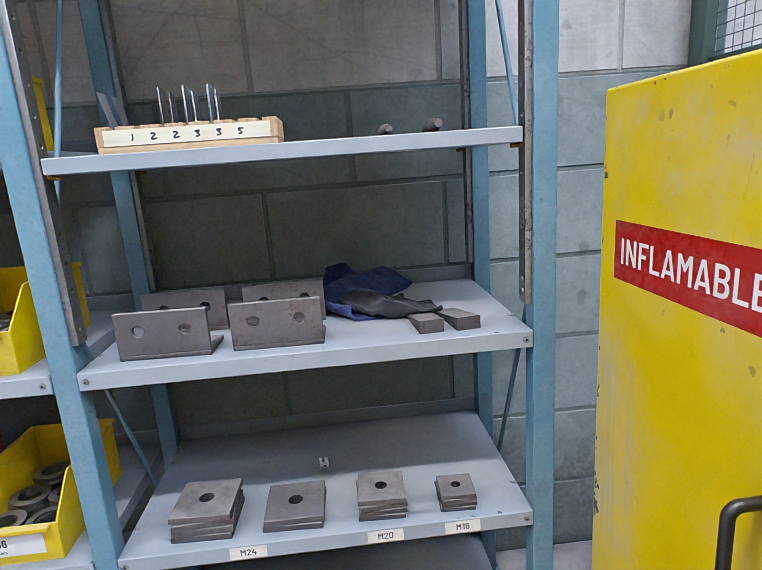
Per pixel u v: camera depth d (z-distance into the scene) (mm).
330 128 1122
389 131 740
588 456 1366
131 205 1040
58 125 804
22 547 837
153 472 1113
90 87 1064
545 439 853
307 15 1068
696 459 546
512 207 1196
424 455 1064
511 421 1323
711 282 500
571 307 1265
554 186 758
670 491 597
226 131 766
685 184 525
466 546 1276
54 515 898
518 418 1322
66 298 739
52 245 721
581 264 1242
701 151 499
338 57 1091
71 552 861
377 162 1147
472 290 1060
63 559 846
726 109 463
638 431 653
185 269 1165
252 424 1202
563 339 1283
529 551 923
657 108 559
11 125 679
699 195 507
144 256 1070
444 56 1109
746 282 457
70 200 1111
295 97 1102
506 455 1344
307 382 1252
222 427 1197
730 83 456
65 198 1109
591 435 1352
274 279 1190
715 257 492
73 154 888
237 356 784
